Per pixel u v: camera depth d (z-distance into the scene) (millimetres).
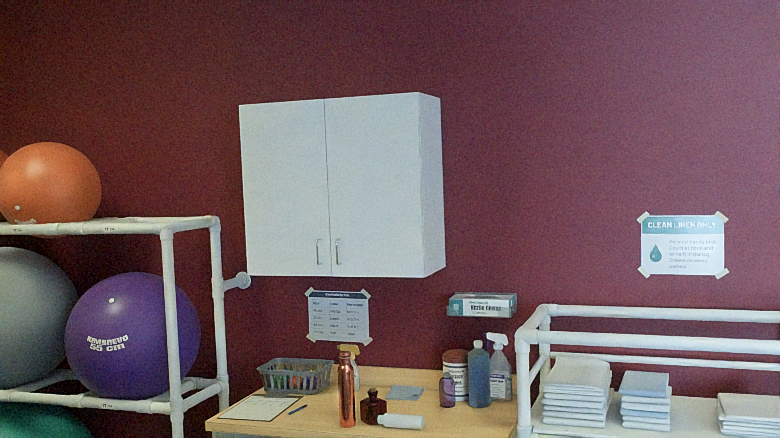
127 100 3607
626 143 2871
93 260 3749
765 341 2264
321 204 2962
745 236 2760
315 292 3355
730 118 2746
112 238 3700
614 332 2941
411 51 3123
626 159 2876
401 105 2821
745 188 2748
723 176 2769
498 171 3042
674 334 2868
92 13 3634
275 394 3152
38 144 3234
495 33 3003
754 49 2703
